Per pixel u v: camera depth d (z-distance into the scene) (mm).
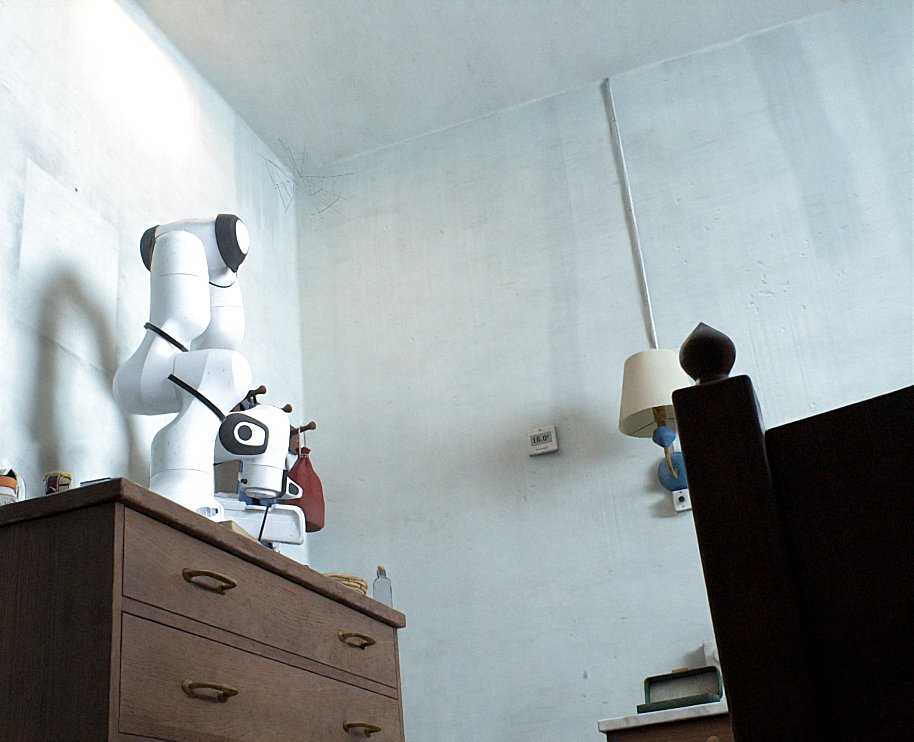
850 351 2940
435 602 3079
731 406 863
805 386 2947
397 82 3410
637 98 3429
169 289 2203
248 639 1910
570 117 3486
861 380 2905
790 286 3057
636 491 3000
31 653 1604
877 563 805
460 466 3196
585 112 3474
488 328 3321
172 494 2002
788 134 3216
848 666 788
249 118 3493
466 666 2988
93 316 2538
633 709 2808
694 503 847
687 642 2821
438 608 3071
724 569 822
